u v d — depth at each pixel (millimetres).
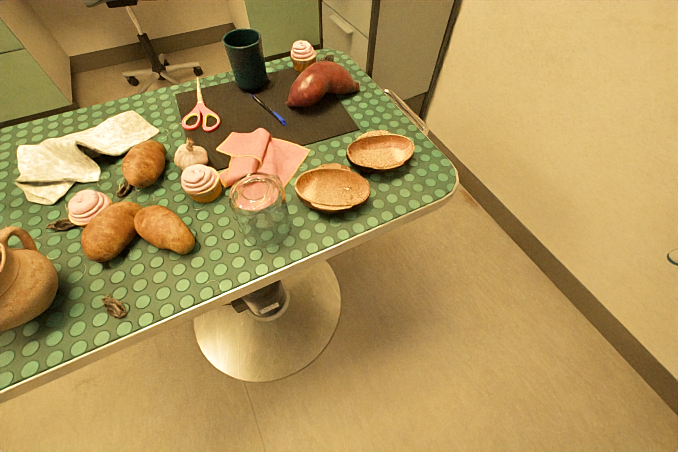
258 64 647
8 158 581
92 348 399
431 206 539
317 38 2125
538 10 969
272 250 480
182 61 2209
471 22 1198
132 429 1012
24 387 385
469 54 1262
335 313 1215
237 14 2057
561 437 1013
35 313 385
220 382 1090
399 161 580
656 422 1039
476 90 1298
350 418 1036
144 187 527
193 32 2237
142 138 607
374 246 1398
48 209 518
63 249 477
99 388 1076
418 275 1323
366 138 579
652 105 810
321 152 599
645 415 1050
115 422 1022
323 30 1395
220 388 1080
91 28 1971
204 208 522
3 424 1016
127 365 1117
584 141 993
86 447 985
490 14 1116
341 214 519
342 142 615
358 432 1015
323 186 545
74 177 540
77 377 1094
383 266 1344
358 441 1001
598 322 1186
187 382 1089
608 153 944
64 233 492
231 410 1044
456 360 1139
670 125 793
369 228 504
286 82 719
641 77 809
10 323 366
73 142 511
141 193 538
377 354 1147
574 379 1108
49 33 1869
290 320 1182
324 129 631
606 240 1048
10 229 380
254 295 1021
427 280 1311
